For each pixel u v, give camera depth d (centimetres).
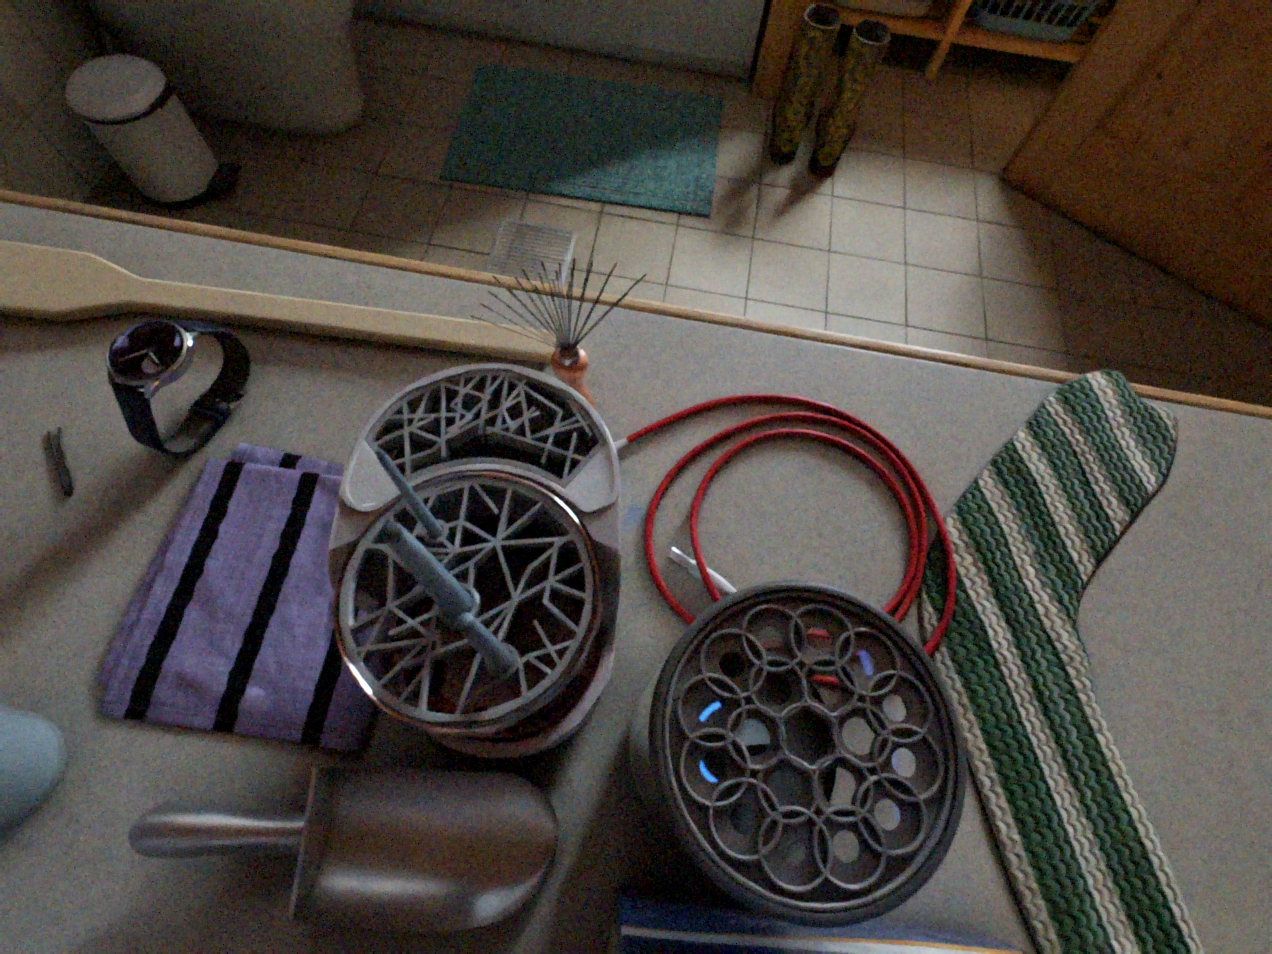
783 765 19.9
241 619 34.9
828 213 174.5
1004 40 189.7
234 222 160.4
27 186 145.6
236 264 45.1
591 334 44.5
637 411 42.3
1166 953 31.2
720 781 19.6
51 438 38.8
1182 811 34.3
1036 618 37.7
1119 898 32.0
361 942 29.8
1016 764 34.3
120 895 29.9
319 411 40.8
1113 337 162.9
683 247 166.2
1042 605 38.0
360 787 31.2
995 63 206.3
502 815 31.7
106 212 46.2
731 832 19.1
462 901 29.8
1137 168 160.2
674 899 29.1
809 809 19.2
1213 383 158.9
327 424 40.5
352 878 30.2
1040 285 168.6
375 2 192.5
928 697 20.8
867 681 21.1
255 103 166.0
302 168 169.2
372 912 28.9
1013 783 34.0
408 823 31.6
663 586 37.1
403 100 182.1
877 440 42.0
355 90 171.0
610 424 41.7
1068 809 33.6
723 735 20.1
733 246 167.4
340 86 164.9
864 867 18.9
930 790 19.7
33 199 46.3
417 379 42.2
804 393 43.6
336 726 32.8
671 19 180.7
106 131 140.7
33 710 32.8
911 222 175.0
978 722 35.2
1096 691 36.5
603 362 43.7
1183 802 34.5
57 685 33.4
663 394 42.9
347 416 40.8
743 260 165.7
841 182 179.7
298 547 36.7
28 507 37.1
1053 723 35.3
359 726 32.7
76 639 34.4
